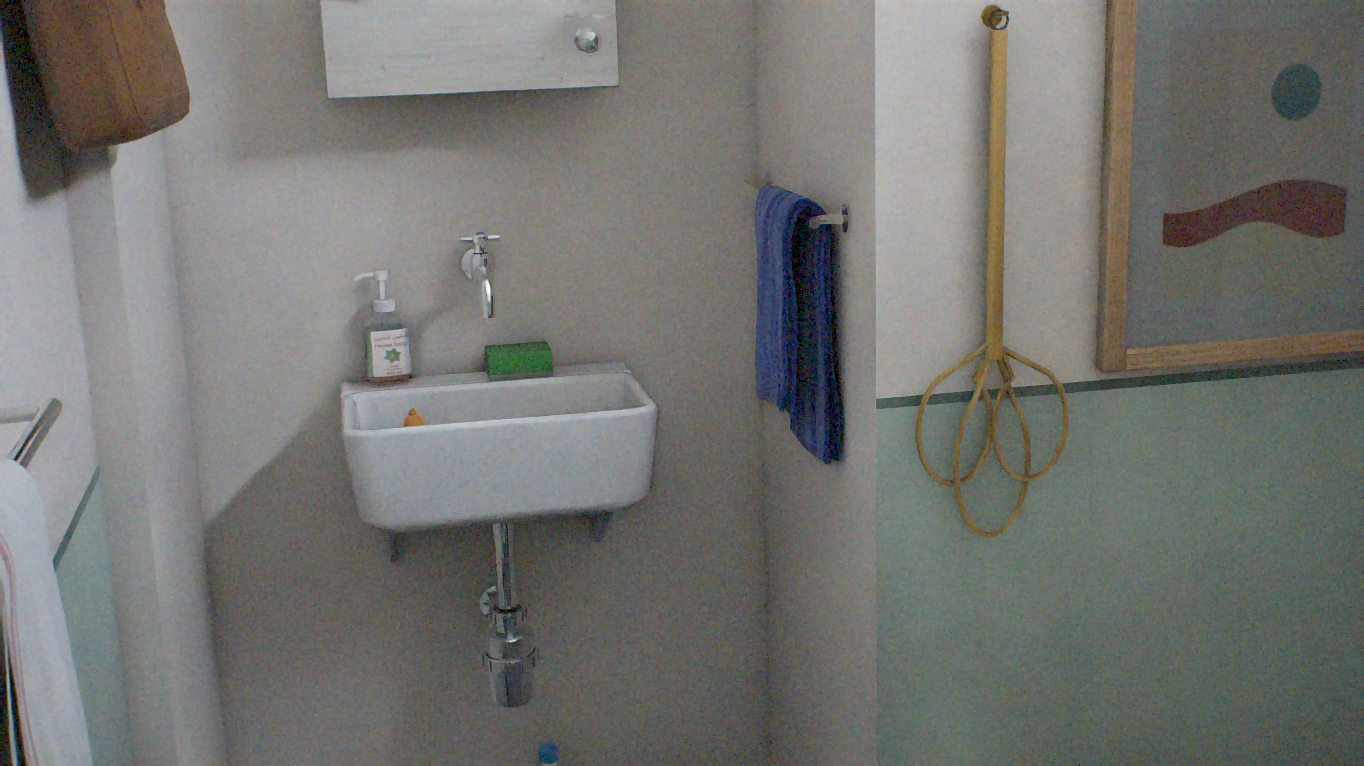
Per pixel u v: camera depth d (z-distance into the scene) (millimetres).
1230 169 2130
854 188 2141
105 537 1940
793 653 2652
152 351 2114
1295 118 2132
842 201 2197
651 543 2746
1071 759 2307
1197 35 2078
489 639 2528
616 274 2628
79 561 1757
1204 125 2108
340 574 2647
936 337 2119
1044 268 2128
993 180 2054
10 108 1583
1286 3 2093
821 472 2404
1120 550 2247
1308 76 2123
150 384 2068
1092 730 2304
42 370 1638
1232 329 2184
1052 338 2154
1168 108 2092
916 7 2014
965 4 2026
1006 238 2108
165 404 2209
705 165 2617
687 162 2610
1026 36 2052
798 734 2662
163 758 2034
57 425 1695
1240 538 2282
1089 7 2060
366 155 2505
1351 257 2196
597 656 2772
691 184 2620
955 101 2052
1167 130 2099
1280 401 2246
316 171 2495
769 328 2282
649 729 2823
